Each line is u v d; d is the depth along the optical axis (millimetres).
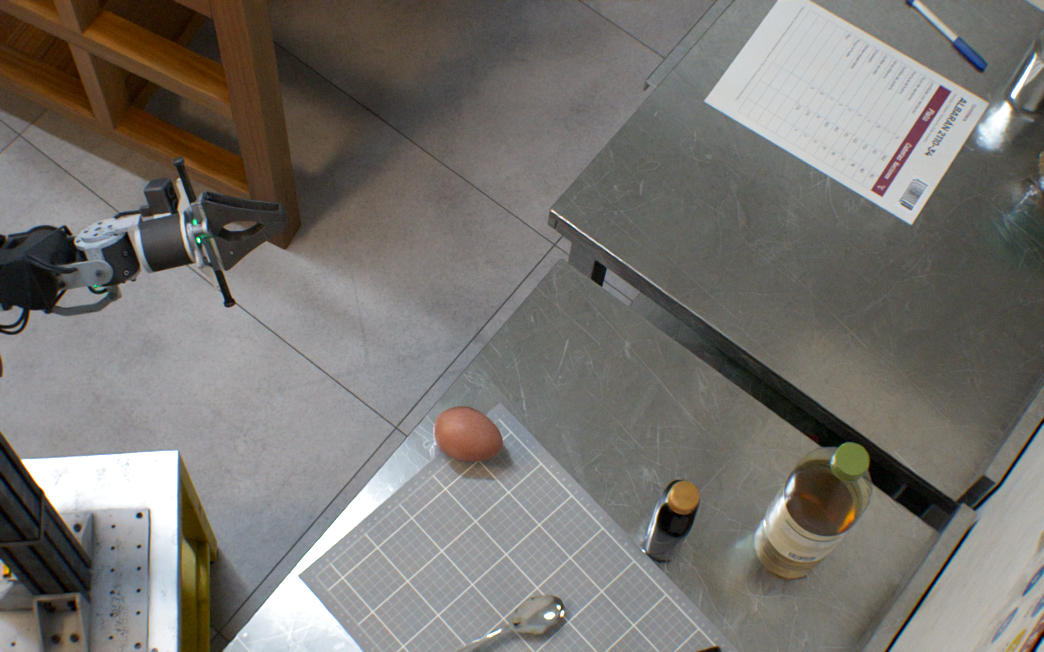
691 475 1809
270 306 2829
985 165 1990
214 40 3047
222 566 2637
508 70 3049
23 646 2092
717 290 1904
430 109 3007
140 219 1715
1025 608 1042
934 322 1900
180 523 2211
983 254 1940
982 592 1299
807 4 2075
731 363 2606
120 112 2769
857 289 1913
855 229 1946
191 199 1696
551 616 1727
